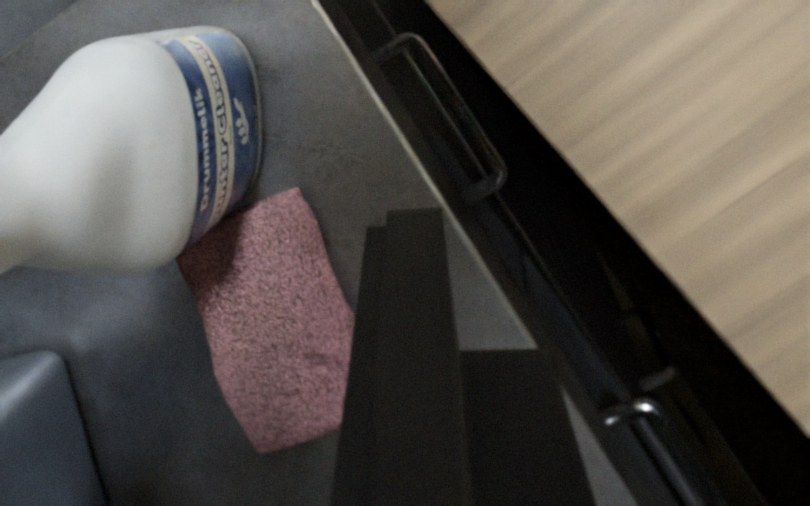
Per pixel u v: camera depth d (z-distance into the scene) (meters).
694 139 0.269
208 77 0.245
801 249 0.260
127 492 0.321
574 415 0.268
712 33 0.267
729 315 0.267
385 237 0.057
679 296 1.126
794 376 0.262
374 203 0.287
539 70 0.284
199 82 0.237
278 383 0.283
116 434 0.322
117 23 0.317
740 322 0.266
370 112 0.286
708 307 0.269
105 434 0.323
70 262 0.185
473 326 0.277
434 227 0.057
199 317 0.309
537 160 1.061
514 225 0.542
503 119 0.964
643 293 1.141
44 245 0.171
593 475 0.266
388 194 0.285
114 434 0.322
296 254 0.280
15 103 0.333
